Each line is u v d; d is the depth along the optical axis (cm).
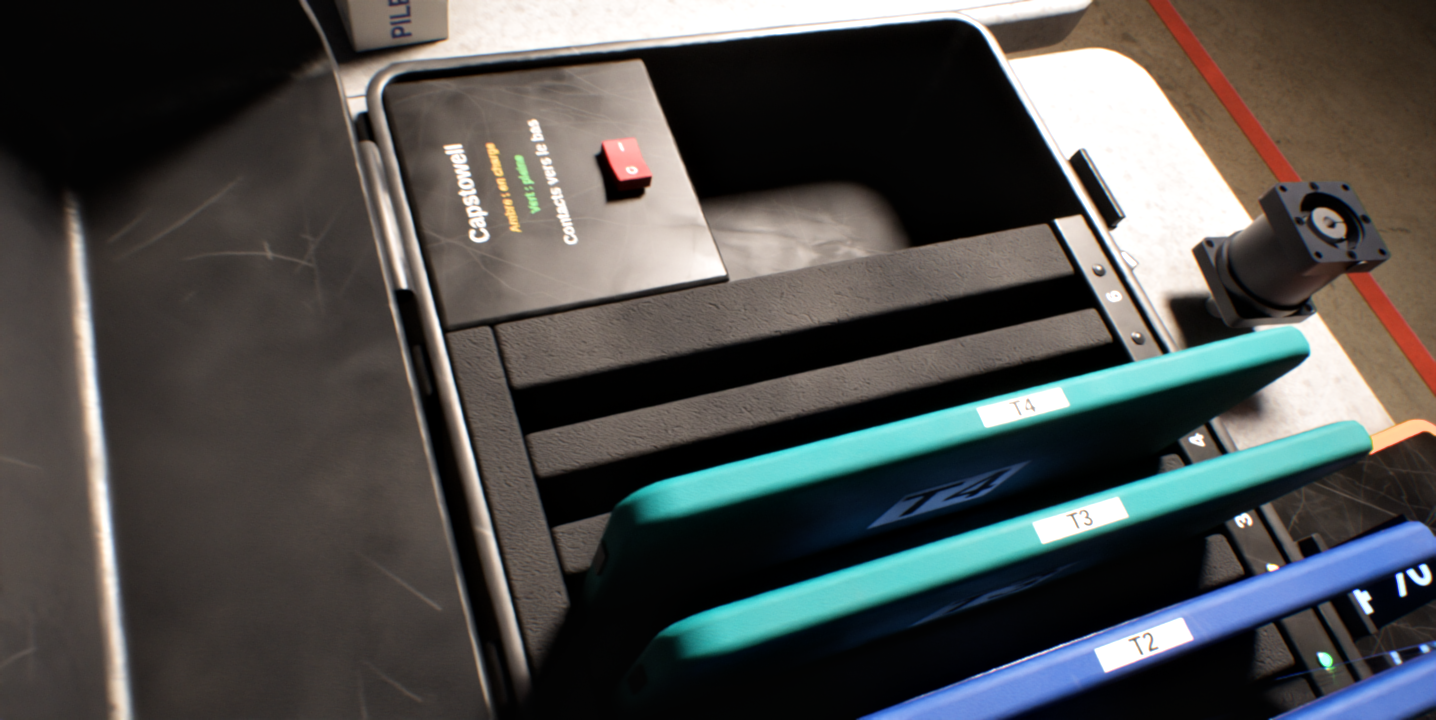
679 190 40.7
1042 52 182.3
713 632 23.5
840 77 50.2
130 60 35.4
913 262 41.5
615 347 36.7
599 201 39.6
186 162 36.7
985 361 39.9
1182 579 37.2
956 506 35.8
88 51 34.5
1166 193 63.7
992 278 42.0
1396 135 193.1
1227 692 35.6
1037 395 28.6
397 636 29.5
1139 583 36.7
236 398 32.8
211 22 35.0
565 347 36.2
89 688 27.9
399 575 30.2
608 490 37.3
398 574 30.2
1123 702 34.4
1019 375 41.6
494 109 40.6
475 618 41.2
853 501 29.2
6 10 32.1
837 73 49.8
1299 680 33.1
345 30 55.8
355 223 35.3
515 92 41.3
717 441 36.3
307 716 28.7
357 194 35.7
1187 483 28.3
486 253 37.4
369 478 31.5
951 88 51.9
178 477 31.8
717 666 24.2
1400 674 27.0
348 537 30.8
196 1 34.1
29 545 27.3
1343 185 53.4
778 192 53.0
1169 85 185.6
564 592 32.1
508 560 32.2
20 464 28.1
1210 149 179.6
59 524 29.0
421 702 28.7
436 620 29.7
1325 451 29.9
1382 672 27.8
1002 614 35.0
